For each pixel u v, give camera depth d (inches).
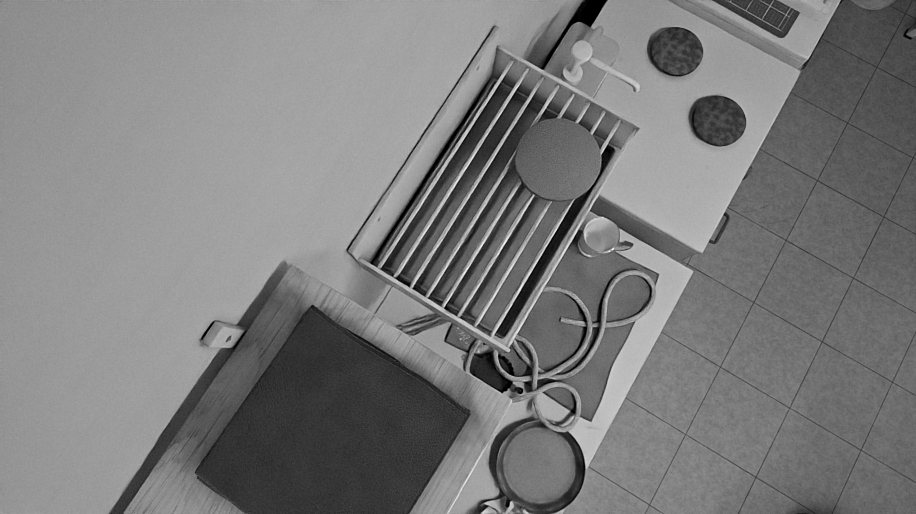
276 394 23.07
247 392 24.47
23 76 10.08
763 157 96.58
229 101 15.85
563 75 50.87
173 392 23.10
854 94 98.80
